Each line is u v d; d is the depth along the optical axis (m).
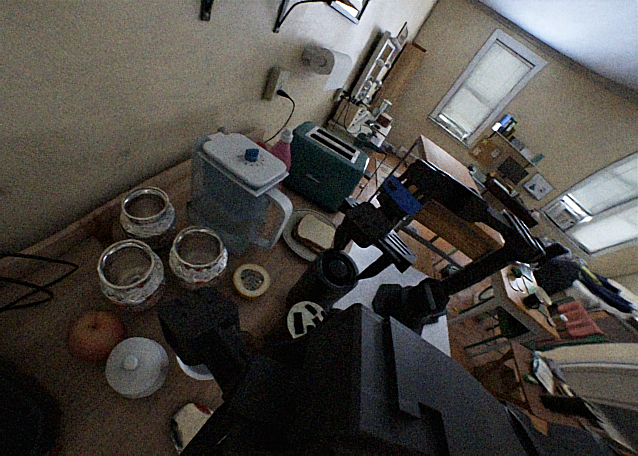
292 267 0.545
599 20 1.707
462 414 0.066
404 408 0.054
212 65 0.457
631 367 1.330
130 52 0.281
